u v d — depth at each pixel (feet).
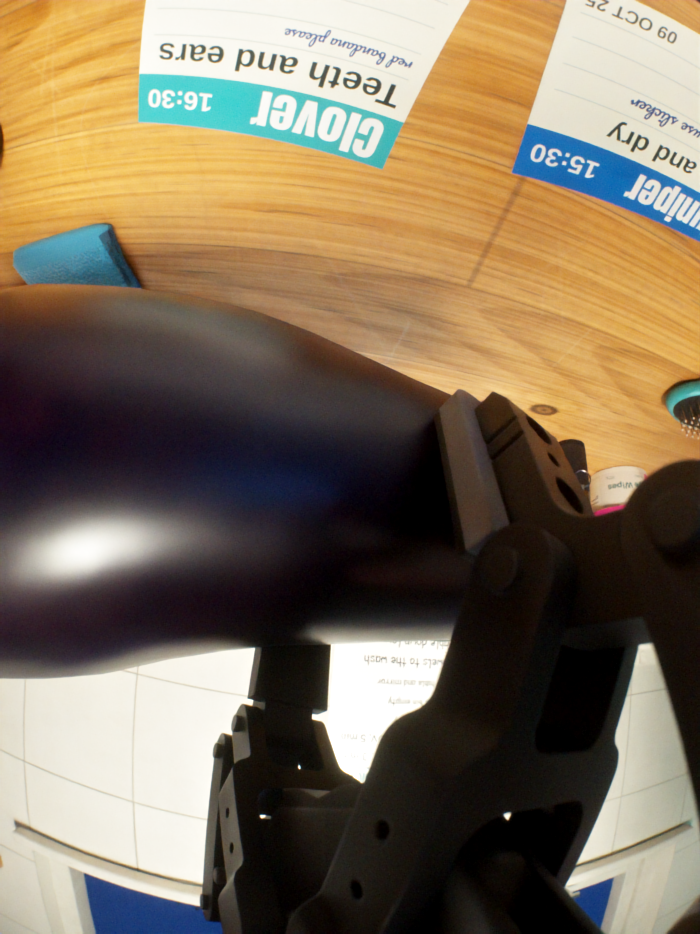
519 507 0.170
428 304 0.757
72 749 1.217
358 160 0.464
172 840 1.195
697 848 1.616
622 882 1.629
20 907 0.668
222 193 0.509
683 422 0.880
